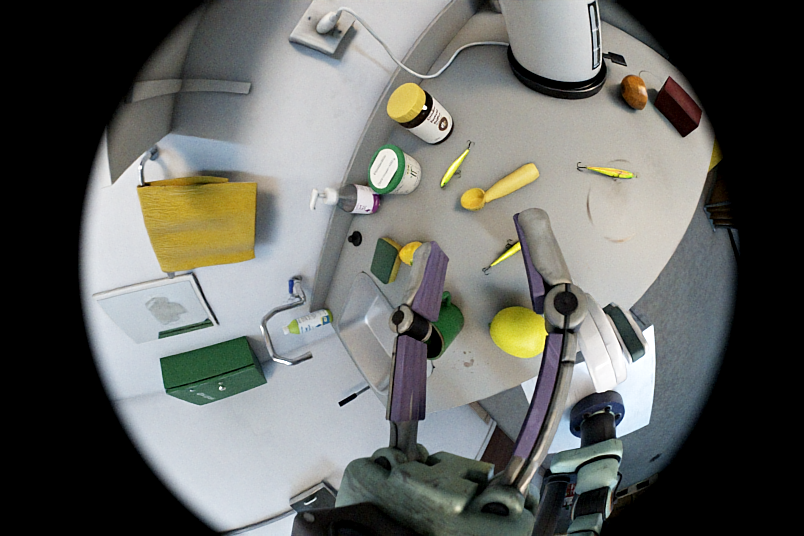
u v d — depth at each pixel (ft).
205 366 1.068
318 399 2.643
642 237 0.374
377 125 1.076
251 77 0.388
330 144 1.056
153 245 0.329
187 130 0.301
